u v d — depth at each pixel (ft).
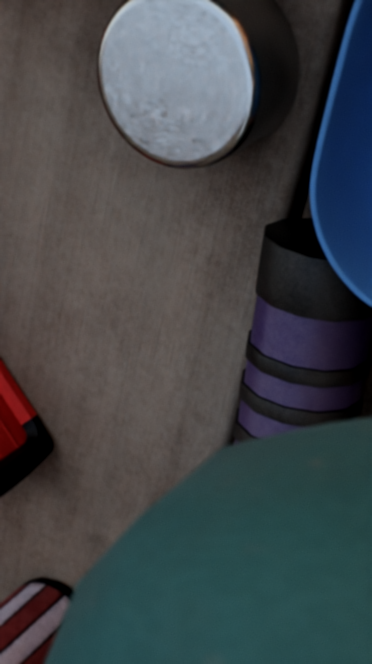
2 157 1.571
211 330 1.522
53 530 1.707
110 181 1.519
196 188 1.476
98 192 1.530
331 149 1.249
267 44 1.335
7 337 1.647
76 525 1.689
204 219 1.483
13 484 1.584
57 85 1.511
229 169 1.452
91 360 1.604
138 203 1.513
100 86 1.393
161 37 1.347
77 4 1.470
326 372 1.357
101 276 1.563
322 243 1.262
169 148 1.380
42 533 1.716
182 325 1.536
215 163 1.369
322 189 1.258
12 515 1.728
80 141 1.520
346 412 1.384
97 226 1.545
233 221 1.469
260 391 1.385
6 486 1.575
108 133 1.502
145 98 1.374
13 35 1.516
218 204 1.471
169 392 1.571
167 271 1.523
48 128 1.533
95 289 1.571
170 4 1.332
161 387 1.573
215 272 1.497
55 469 1.676
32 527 1.720
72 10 1.475
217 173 1.460
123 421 1.611
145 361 1.572
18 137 1.554
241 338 1.508
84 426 1.637
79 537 1.693
